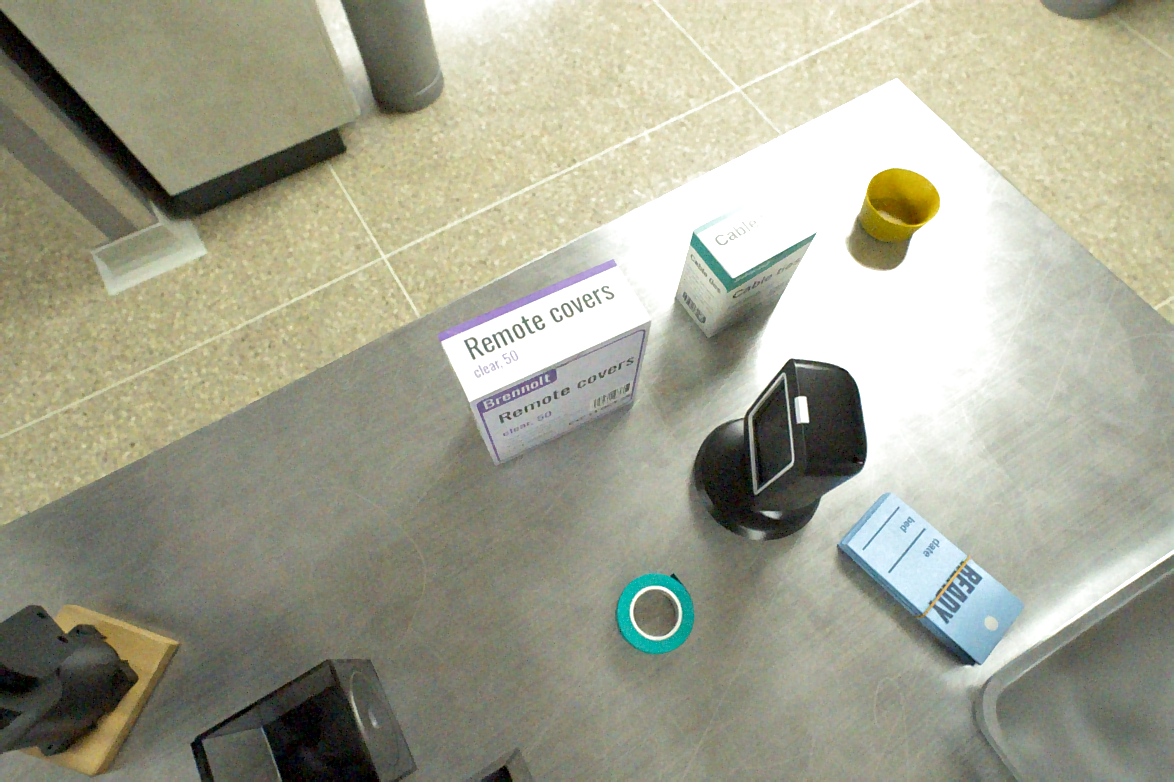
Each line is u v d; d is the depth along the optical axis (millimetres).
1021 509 474
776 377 380
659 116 1780
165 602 442
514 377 366
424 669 428
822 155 599
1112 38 1908
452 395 502
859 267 553
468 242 1612
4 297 1535
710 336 522
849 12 1946
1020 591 452
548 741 412
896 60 1873
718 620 442
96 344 1492
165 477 475
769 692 425
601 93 1810
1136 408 506
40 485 1365
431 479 477
